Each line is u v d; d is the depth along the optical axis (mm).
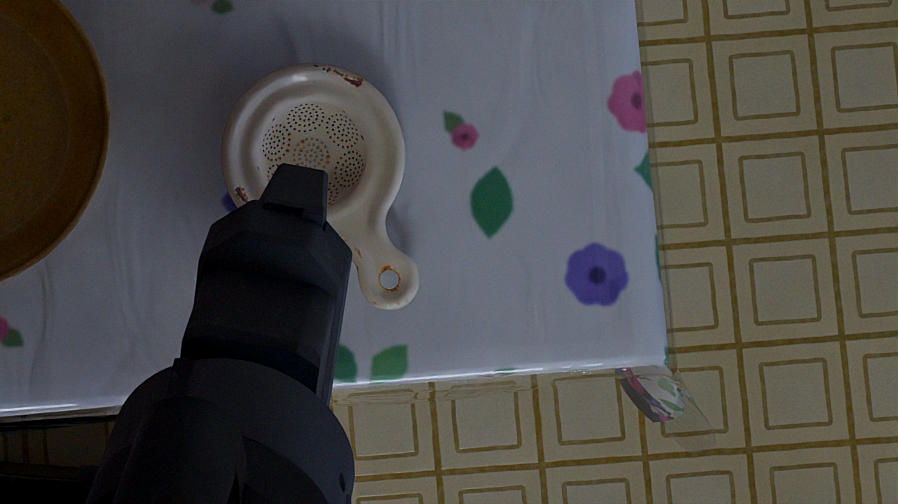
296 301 827
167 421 720
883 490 1701
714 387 1713
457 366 992
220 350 811
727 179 1729
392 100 1005
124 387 997
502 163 1000
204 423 721
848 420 1707
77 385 998
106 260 1003
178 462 701
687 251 1724
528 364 991
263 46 1010
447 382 1722
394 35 1008
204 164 1005
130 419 784
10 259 988
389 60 1007
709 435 1710
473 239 997
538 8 1007
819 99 1732
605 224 996
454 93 1004
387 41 1008
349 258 851
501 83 1004
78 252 1004
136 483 695
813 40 1737
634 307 992
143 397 791
